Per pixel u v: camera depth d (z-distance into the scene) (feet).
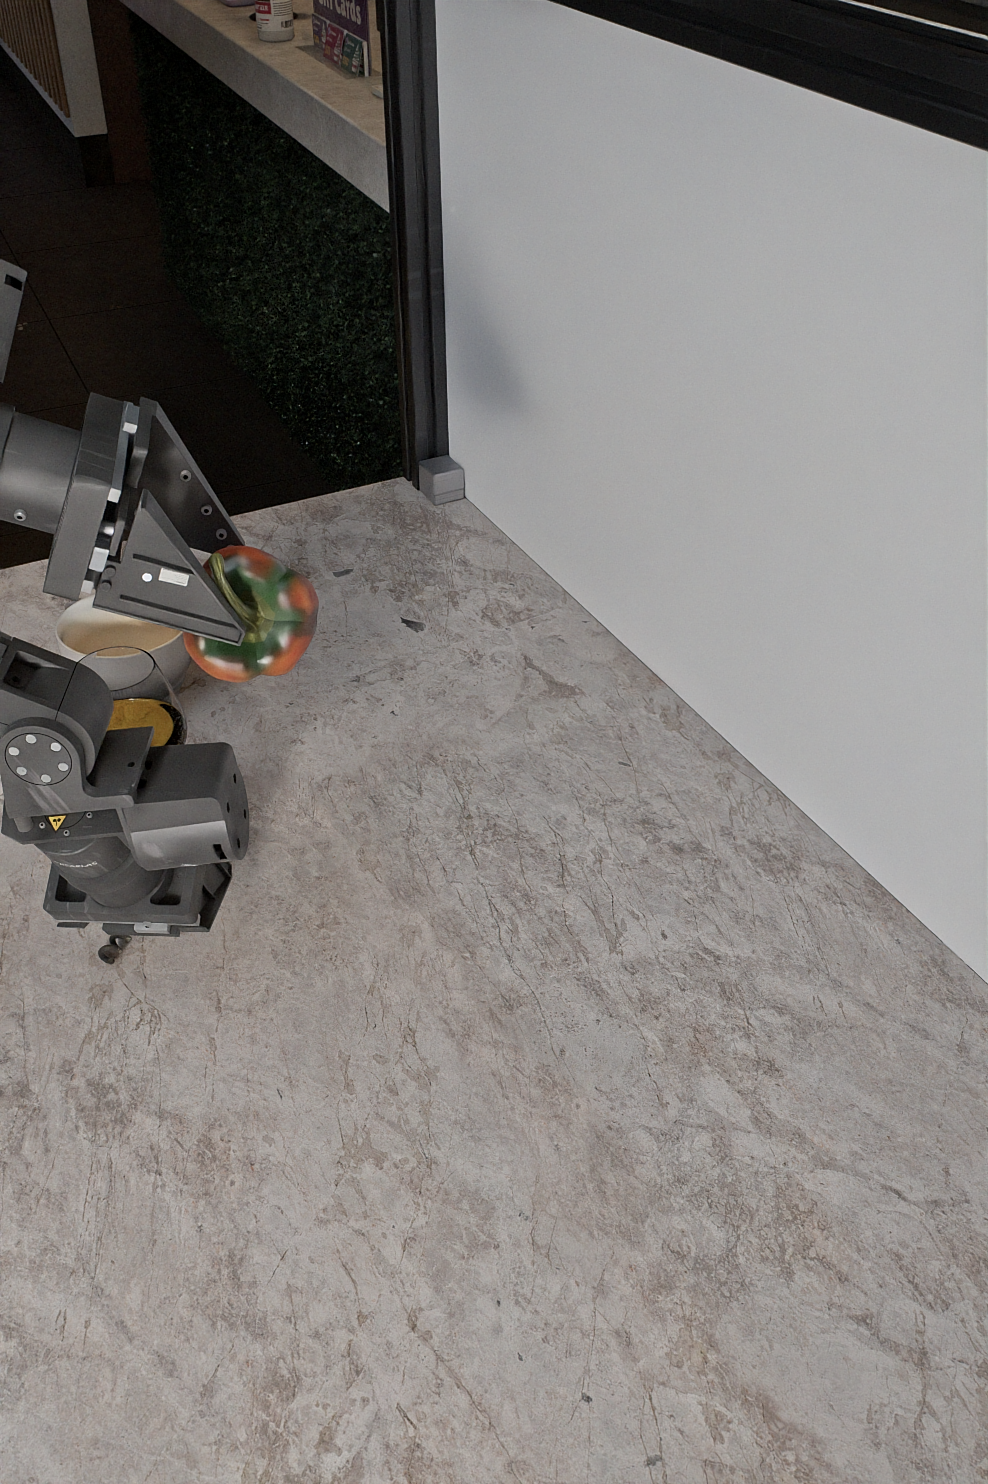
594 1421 2.463
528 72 3.957
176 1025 3.185
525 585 4.681
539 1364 2.546
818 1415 2.469
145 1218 2.791
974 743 3.075
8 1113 2.995
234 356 12.323
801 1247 2.729
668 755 3.952
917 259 2.828
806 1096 3.014
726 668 3.896
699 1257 2.714
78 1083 3.057
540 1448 2.427
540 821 3.733
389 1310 2.632
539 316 4.292
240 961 3.340
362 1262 2.711
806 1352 2.560
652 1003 3.226
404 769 3.912
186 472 2.693
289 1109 2.998
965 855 3.206
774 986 3.264
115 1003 3.238
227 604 2.558
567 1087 3.038
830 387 3.174
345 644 4.410
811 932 3.401
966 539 2.923
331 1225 2.775
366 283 8.422
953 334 2.797
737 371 3.470
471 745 3.996
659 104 3.453
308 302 9.712
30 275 13.988
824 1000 3.229
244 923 3.440
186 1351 2.571
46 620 4.533
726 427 3.578
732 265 3.371
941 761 3.190
